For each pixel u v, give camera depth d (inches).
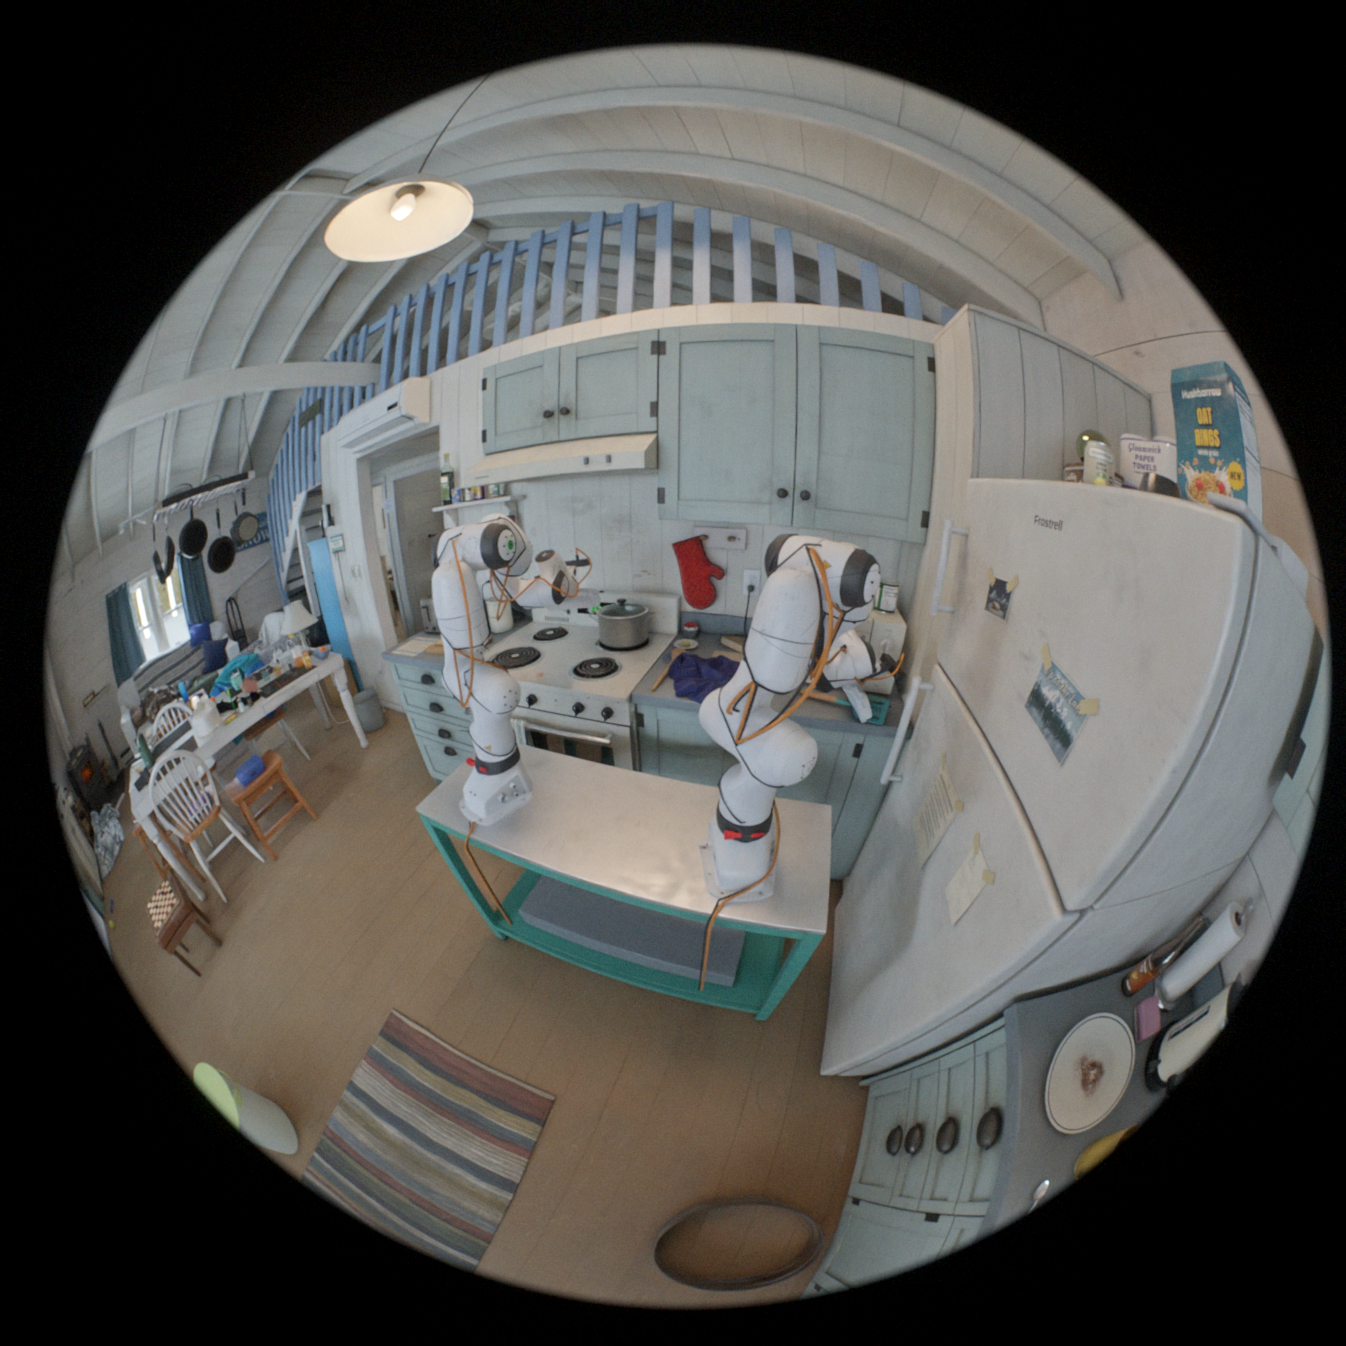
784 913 28.10
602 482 63.44
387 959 41.47
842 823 54.34
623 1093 30.35
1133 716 9.09
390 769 84.75
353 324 74.18
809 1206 11.86
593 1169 18.66
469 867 62.75
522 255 93.16
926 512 42.12
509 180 35.20
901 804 38.44
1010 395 23.54
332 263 37.19
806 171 24.11
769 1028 39.51
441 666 59.20
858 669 37.45
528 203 48.59
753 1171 18.94
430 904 53.69
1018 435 25.25
